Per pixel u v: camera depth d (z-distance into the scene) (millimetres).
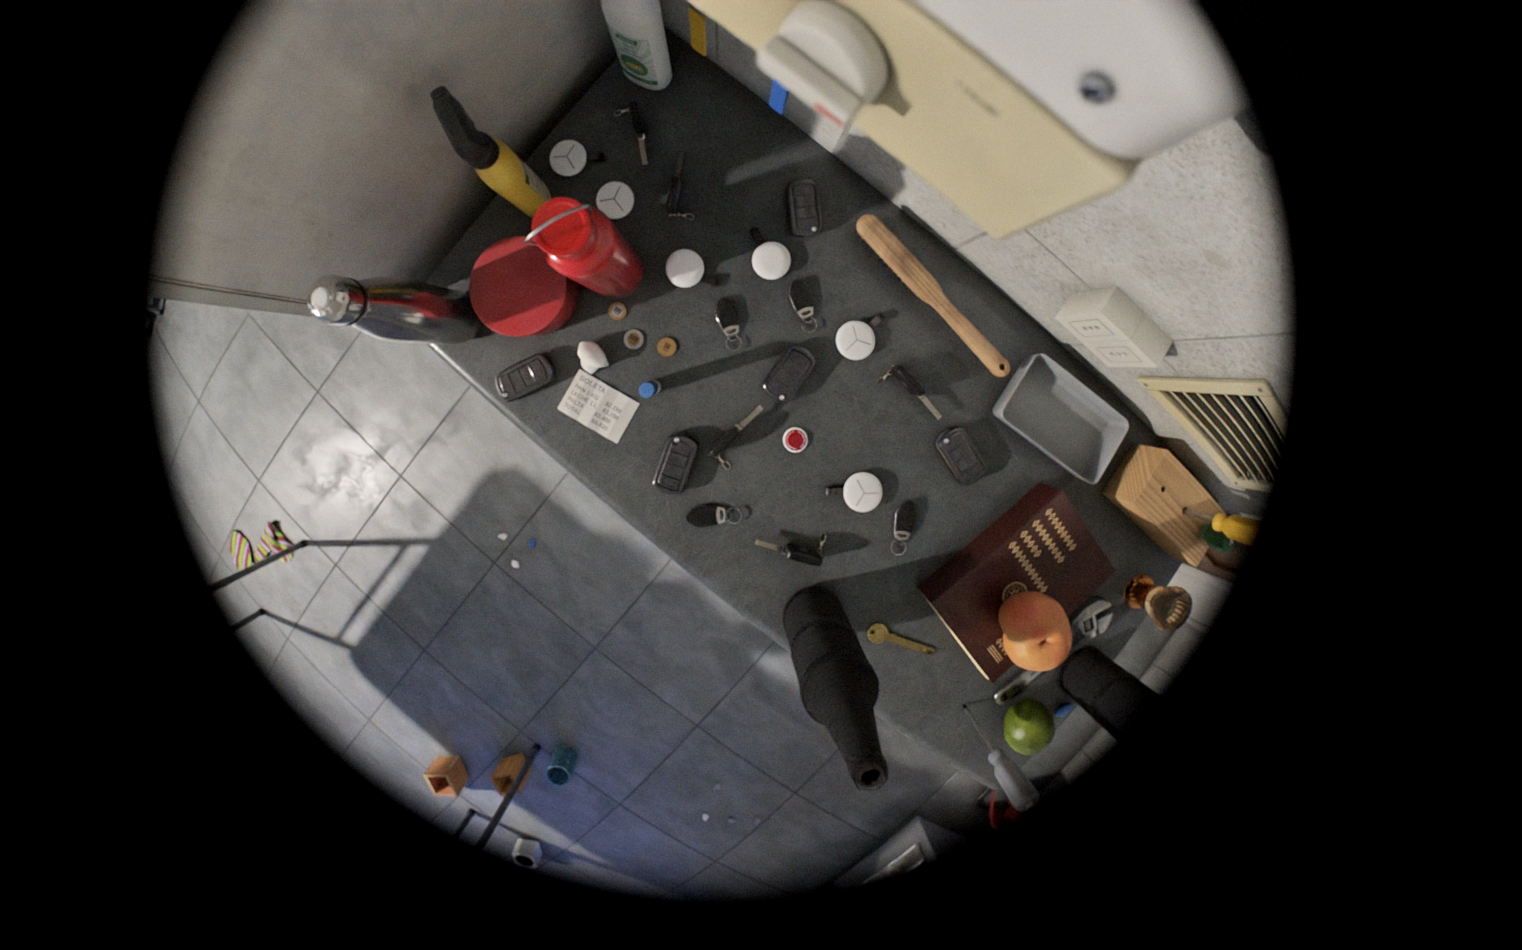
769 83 620
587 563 1502
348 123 422
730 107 667
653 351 646
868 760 348
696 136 665
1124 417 604
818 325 648
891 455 636
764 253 642
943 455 624
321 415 1532
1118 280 454
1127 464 621
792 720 1467
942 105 144
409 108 473
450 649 1482
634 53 584
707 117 666
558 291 589
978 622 573
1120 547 626
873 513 631
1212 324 395
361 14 360
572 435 639
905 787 1447
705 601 1494
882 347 645
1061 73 105
